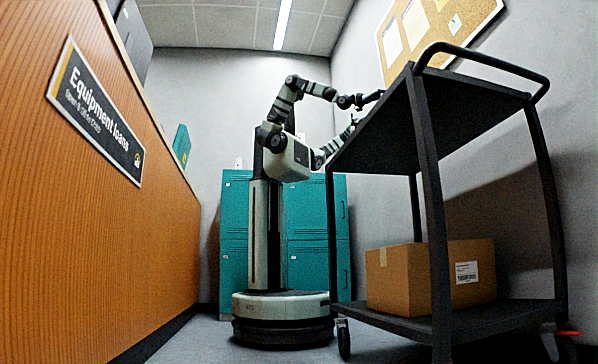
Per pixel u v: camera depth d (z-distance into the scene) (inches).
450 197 49.57
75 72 19.16
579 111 24.69
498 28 36.08
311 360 43.06
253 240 62.14
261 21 106.94
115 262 29.53
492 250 33.33
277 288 62.67
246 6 98.91
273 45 120.91
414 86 25.65
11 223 13.06
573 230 25.59
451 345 20.14
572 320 23.85
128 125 32.38
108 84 25.94
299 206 90.03
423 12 54.88
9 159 12.81
